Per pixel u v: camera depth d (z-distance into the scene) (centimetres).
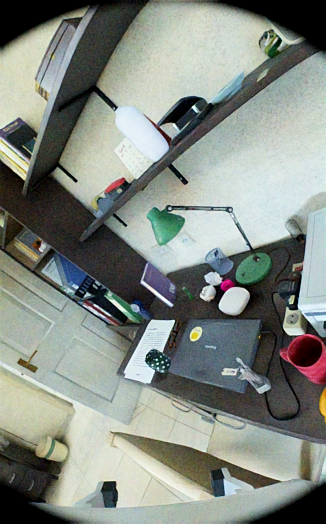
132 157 78.4
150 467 48.4
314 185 69.9
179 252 129.5
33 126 99.6
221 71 56.6
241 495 12.8
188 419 156.2
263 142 67.0
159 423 171.8
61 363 176.9
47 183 120.2
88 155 101.0
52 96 58.0
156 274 121.1
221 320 84.1
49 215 117.9
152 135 63.0
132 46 59.5
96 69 63.7
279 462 64.2
